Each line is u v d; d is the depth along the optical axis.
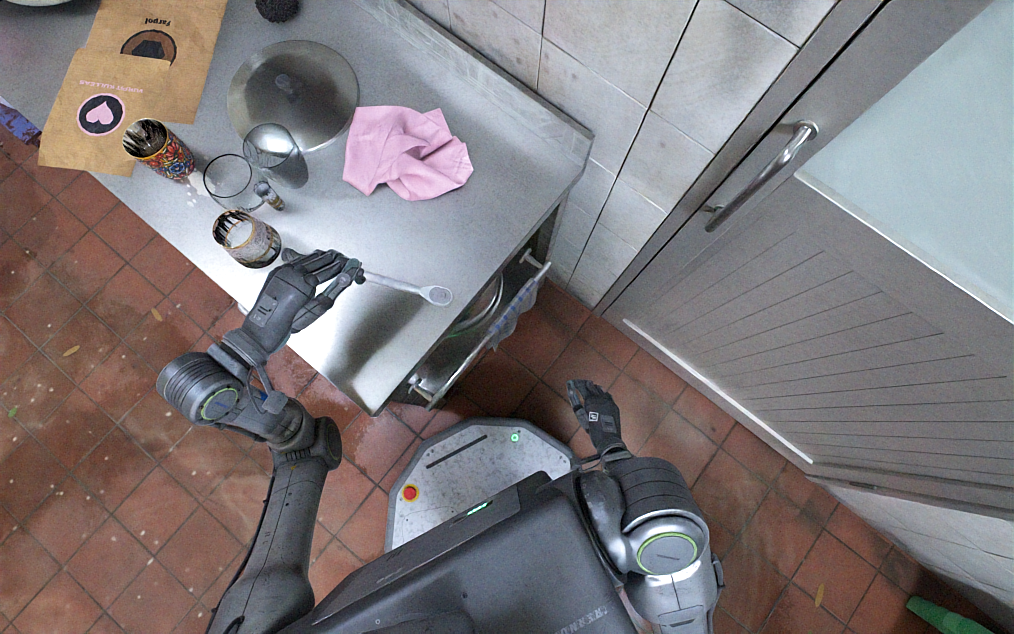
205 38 0.952
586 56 0.696
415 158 0.876
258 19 0.964
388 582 0.516
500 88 0.866
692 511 0.525
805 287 0.811
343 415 1.583
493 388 1.605
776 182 0.653
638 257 1.089
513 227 0.873
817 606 1.468
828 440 1.249
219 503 1.522
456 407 1.591
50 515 1.510
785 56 0.504
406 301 0.842
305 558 0.703
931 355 0.741
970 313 0.614
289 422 0.794
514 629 0.476
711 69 0.576
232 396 0.620
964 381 0.736
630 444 1.569
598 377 1.615
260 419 0.723
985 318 0.605
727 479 1.548
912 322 0.711
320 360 0.819
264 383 0.621
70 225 1.718
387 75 0.939
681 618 0.592
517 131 0.914
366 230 0.870
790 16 0.469
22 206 1.734
